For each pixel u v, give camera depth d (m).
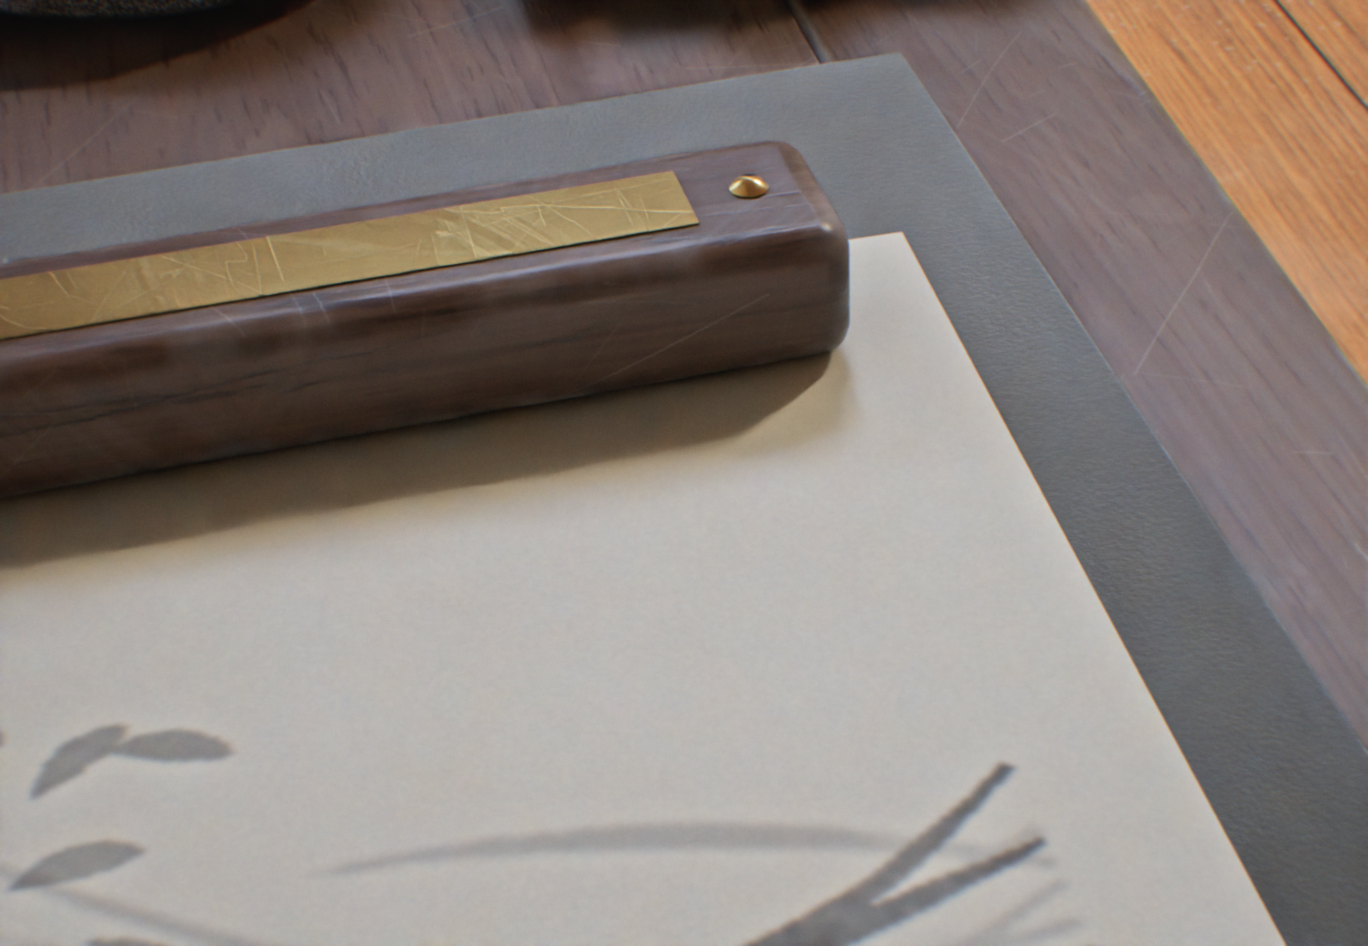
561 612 0.507
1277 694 0.486
